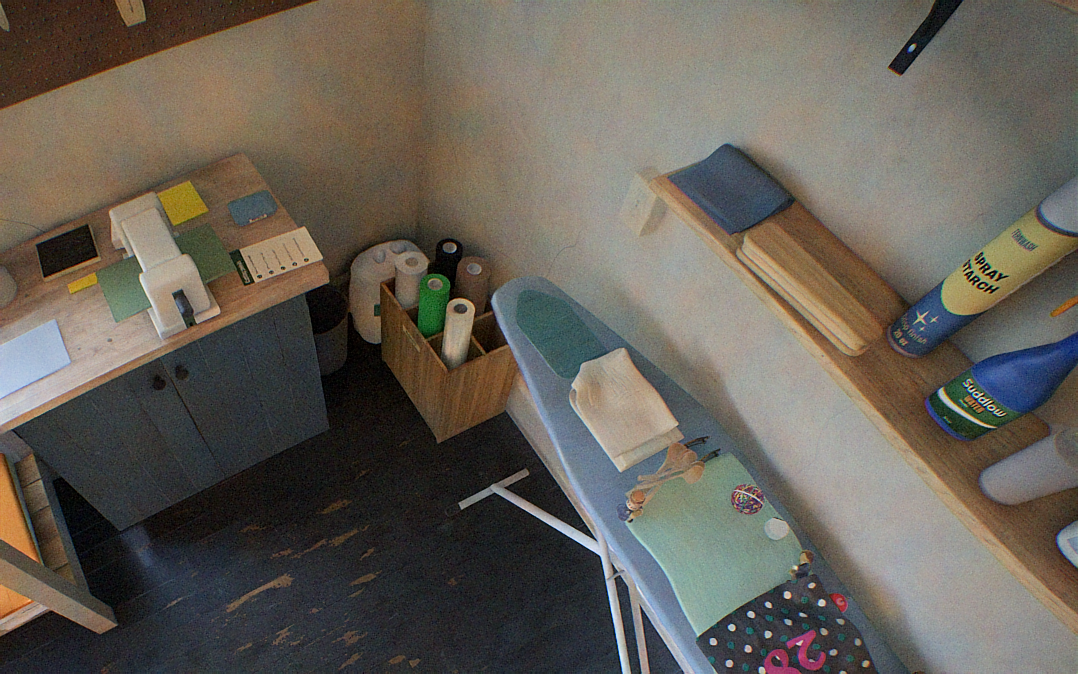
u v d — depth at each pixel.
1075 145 0.630
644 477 1.125
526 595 2.011
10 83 1.198
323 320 2.322
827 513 1.136
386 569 2.054
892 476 0.968
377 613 2.003
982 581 0.902
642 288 1.336
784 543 1.129
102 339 1.377
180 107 1.439
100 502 1.839
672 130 1.043
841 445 1.038
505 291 1.357
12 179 1.383
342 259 2.204
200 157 1.586
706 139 0.991
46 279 1.443
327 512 2.131
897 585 1.050
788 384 1.088
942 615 0.990
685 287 1.214
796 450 1.142
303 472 2.188
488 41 1.358
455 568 2.050
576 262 1.508
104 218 1.526
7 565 1.395
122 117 1.390
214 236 1.402
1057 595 0.658
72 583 1.761
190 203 1.530
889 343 0.793
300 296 1.520
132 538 2.115
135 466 1.779
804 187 0.879
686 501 1.165
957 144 0.700
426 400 2.102
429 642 1.965
